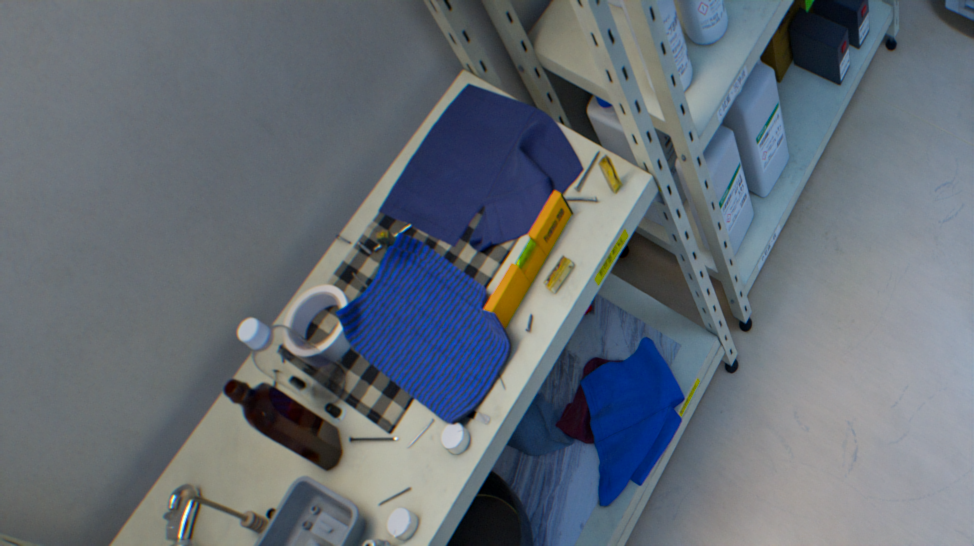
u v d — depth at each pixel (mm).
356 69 1046
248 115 936
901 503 1531
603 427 1394
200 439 965
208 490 941
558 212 1045
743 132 1480
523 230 1064
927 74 1911
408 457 954
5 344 786
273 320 1054
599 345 1485
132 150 836
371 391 985
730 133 1416
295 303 1000
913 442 1576
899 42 1948
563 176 1097
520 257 1054
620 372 1434
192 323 955
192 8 844
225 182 937
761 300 1693
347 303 1000
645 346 1446
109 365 884
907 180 1801
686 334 1493
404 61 1110
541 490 1385
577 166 1103
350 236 1068
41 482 857
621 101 992
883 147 1834
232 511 879
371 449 958
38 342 813
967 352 1645
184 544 906
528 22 1302
